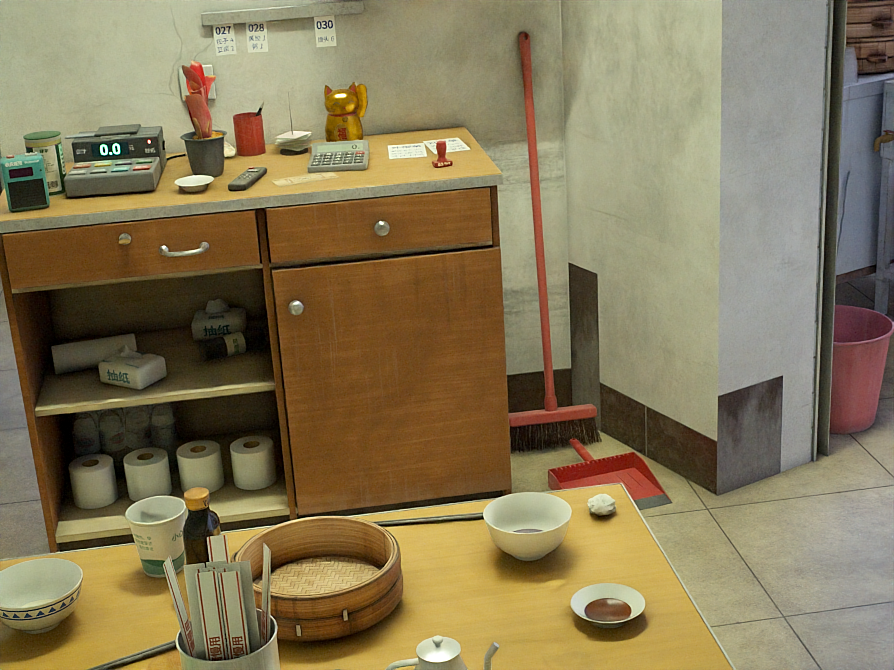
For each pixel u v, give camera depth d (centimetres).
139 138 331.8
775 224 336.4
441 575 183.0
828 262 351.9
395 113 364.2
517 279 385.1
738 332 340.1
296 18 352.2
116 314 369.4
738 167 325.3
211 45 351.2
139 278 317.0
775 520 338.7
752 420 350.9
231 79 354.9
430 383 334.8
